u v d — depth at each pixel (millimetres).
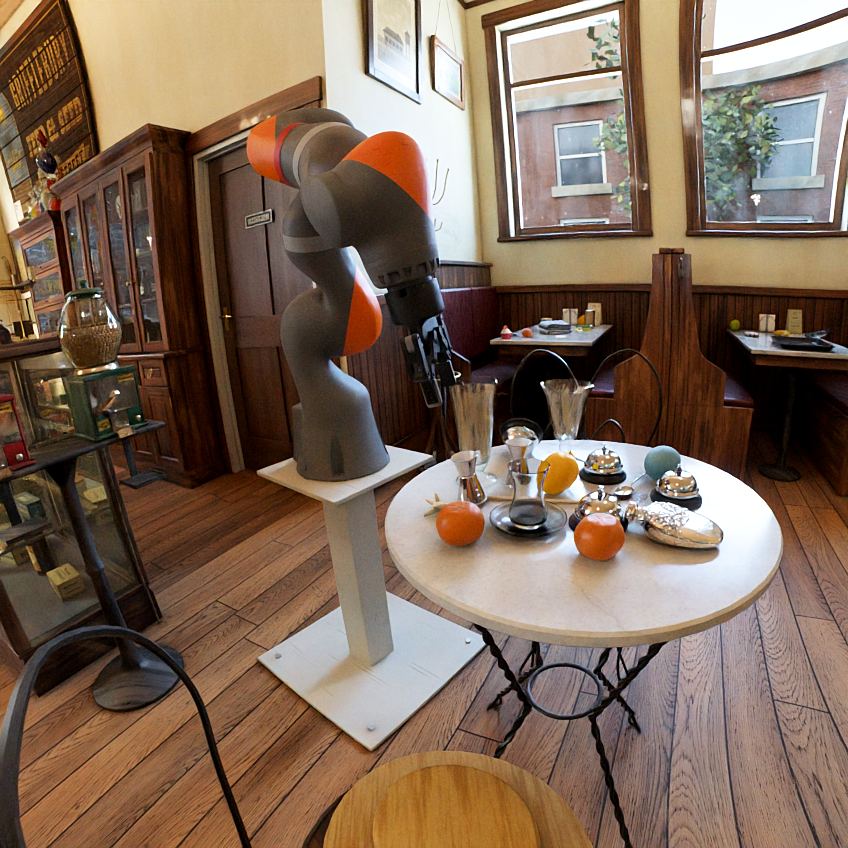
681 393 2318
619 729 1033
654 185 3002
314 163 609
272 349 2648
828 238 2552
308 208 569
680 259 2067
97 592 1141
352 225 548
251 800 893
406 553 607
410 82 2546
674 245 3067
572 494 739
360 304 1032
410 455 1241
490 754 1013
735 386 2497
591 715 743
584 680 1219
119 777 932
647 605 459
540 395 3775
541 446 966
